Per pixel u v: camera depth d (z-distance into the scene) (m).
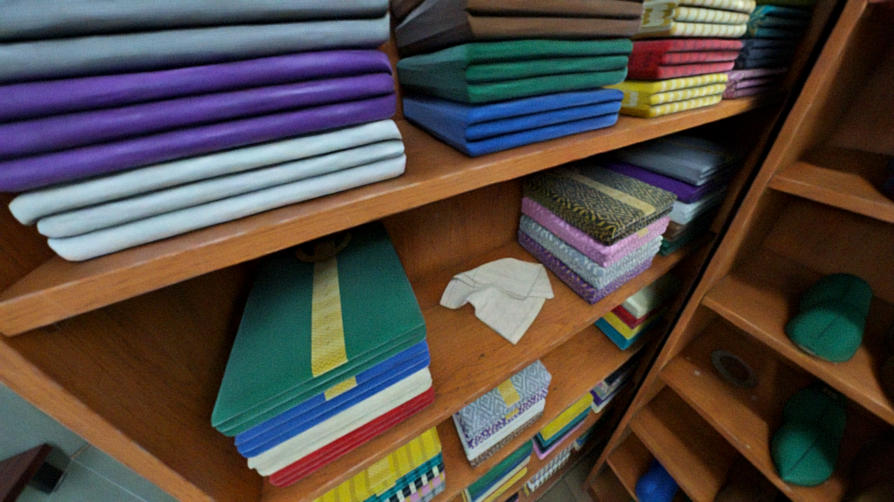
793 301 0.560
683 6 0.324
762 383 0.685
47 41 0.120
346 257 0.450
